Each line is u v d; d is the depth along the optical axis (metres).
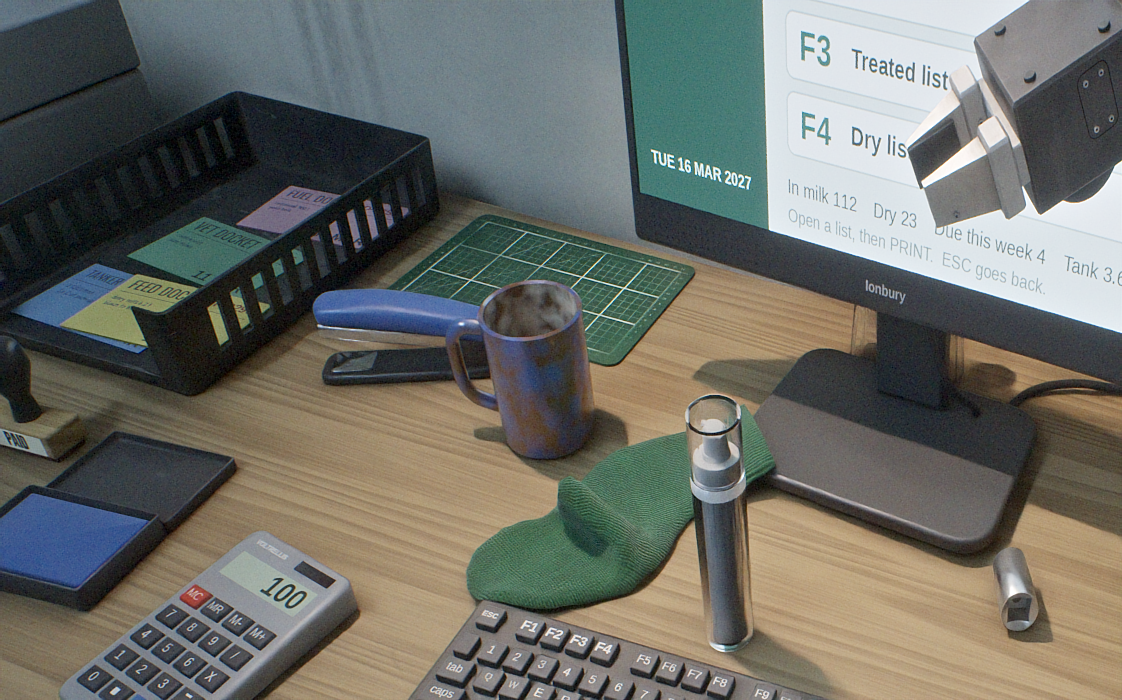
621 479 0.800
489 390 0.878
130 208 0.985
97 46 0.992
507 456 0.820
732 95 0.758
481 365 0.886
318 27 1.082
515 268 1.016
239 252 0.979
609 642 0.666
